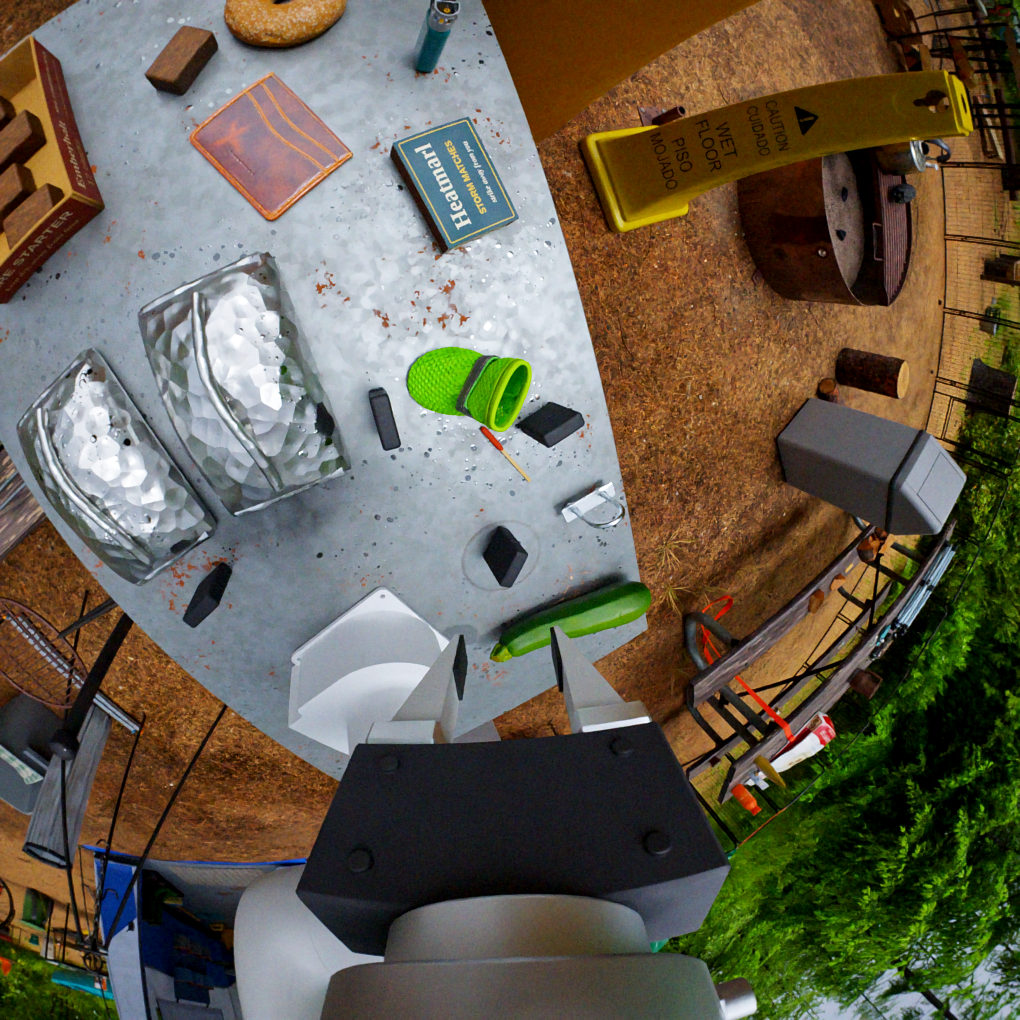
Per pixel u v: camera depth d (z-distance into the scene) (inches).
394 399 11.27
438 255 9.96
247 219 7.43
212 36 3.83
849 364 64.62
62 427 6.11
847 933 97.20
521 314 11.67
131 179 5.30
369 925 2.18
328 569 12.58
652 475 57.62
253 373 7.98
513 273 11.01
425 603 14.76
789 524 82.88
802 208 35.81
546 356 12.61
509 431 13.23
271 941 4.27
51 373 6.24
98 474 6.91
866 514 57.12
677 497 61.94
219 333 7.34
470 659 16.99
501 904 1.98
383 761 3.77
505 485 14.04
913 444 46.88
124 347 7.22
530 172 9.72
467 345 11.45
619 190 35.07
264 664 12.92
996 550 148.03
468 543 14.42
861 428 55.26
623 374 48.41
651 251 42.50
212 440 8.25
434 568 14.28
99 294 6.25
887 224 37.42
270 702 13.69
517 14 10.45
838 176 40.78
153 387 8.06
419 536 13.50
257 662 12.76
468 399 10.26
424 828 2.97
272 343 8.18
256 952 3.93
